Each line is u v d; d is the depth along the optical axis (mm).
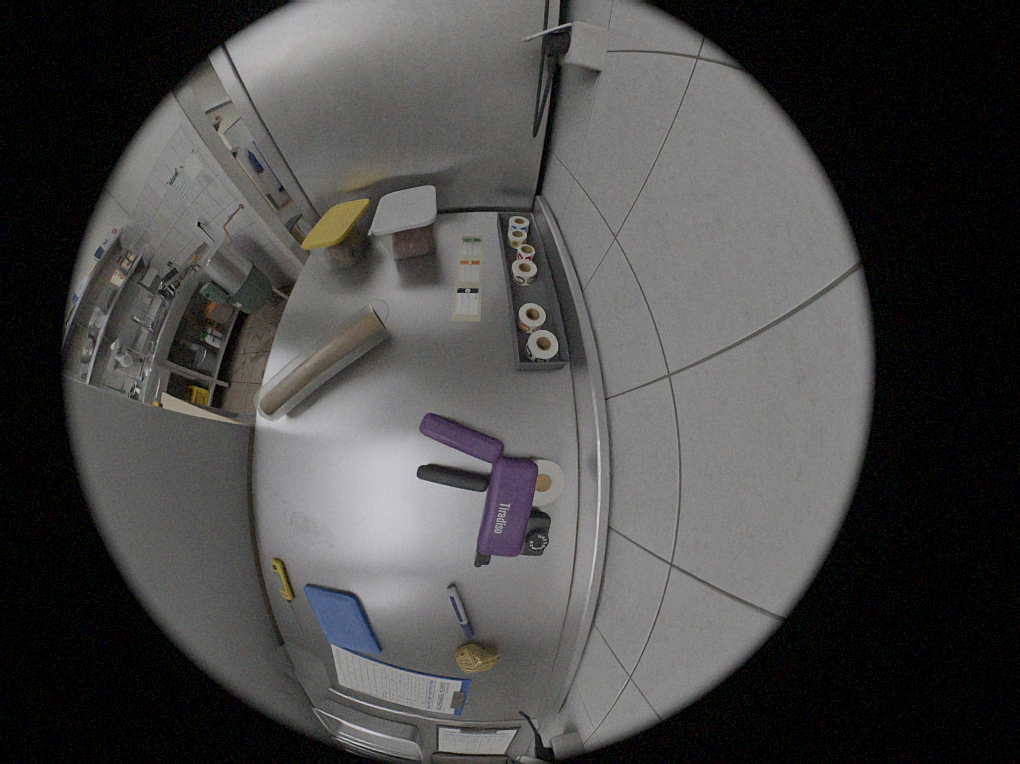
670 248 134
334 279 445
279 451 314
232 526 235
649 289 177
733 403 82
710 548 63
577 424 311
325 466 305
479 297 395
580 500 266
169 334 660
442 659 161
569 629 163
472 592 226
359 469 303
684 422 133
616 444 244
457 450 309
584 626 142
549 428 312
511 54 119
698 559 69
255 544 280
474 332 372
